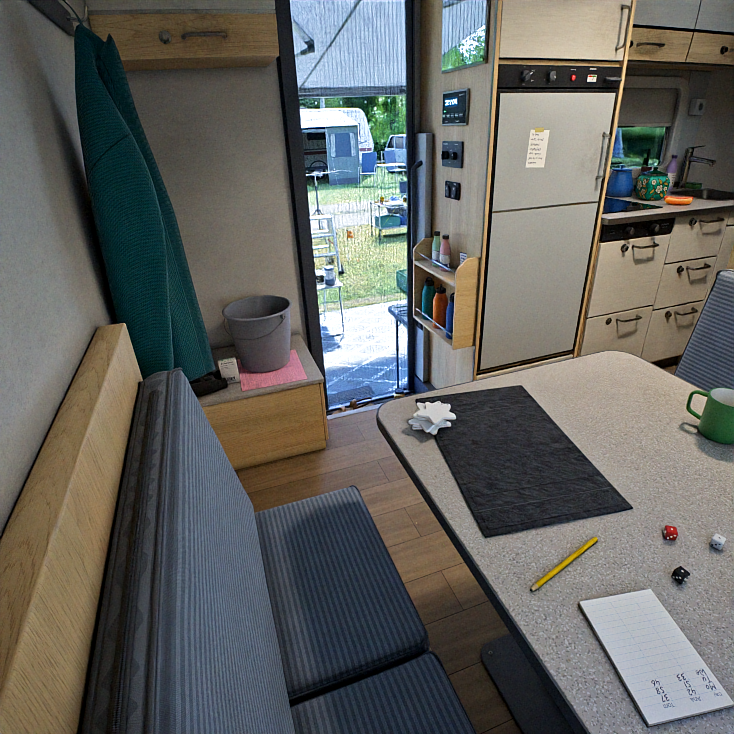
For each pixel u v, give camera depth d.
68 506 0.438
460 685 1.156
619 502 0.738
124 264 0.909
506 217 1.764
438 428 0.931
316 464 1.964
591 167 1.792
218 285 2.086
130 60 1.421
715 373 1.311
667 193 2.479
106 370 0.679
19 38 0.687
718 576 0.610
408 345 2.540
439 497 0.775
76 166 0.905
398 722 0.699
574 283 2.021
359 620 0.857
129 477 0.619
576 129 1.699
